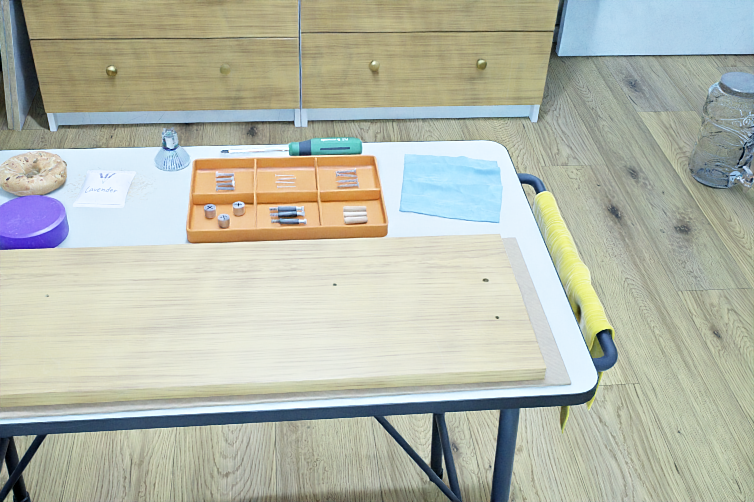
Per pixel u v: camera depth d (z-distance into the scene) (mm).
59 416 894
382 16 2576
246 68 2630
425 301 1020
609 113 2942
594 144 2784
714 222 2484
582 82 3106
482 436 1852
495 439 1847
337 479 1752
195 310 992
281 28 2565
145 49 2560
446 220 1181
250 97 2690
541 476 1779
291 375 921
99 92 2627
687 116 2948
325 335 969
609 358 1019
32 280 1020
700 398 1962
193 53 2583
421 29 2613
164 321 976
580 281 1117
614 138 2818
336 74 2673
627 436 1869
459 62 2693
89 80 2600
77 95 2625
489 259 1085
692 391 1977
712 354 2072
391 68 2681
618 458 1822
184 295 1010
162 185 1216
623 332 2118
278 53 2612
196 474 1747
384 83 2709
